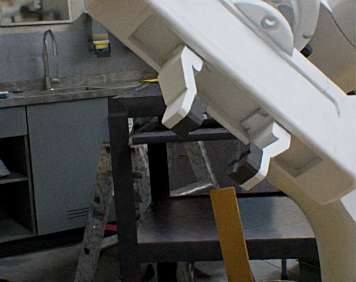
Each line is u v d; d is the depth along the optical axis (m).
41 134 4.442
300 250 1.964
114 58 5.185
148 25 0.436
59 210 4.530
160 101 1.960
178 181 4.077
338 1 0.576
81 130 4.549
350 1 0.570
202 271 3.948
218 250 1.992
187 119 0.403
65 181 4.531
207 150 3.936
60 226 4.541
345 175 0.464
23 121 4.388
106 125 4.619
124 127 1.977
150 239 2.080
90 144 4.582
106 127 4.620
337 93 0.504
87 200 4.604
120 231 2.017
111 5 0.424
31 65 4.932
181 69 0.418
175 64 0.423
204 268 3.994
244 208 2.353
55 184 4.505
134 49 0.439
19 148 4.541
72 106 4.512
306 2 0.511
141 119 2.141
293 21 0.523
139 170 3.200
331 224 0.899
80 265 3.498
